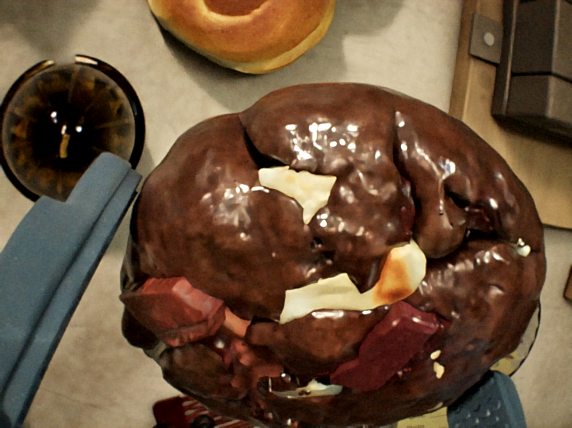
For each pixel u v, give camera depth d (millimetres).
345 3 300
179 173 98
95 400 284
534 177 350
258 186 93
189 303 98
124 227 277
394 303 99
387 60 315
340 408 118
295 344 100
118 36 259
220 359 110
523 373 405
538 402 421
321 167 91
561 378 428
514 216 102
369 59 311
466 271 100
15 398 57
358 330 100
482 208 99
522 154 342
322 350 100
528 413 419
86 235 86
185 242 95
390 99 98
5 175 249
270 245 93
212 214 93
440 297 99
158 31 266
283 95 101
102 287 277
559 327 413
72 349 276
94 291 276
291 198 91
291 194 92
